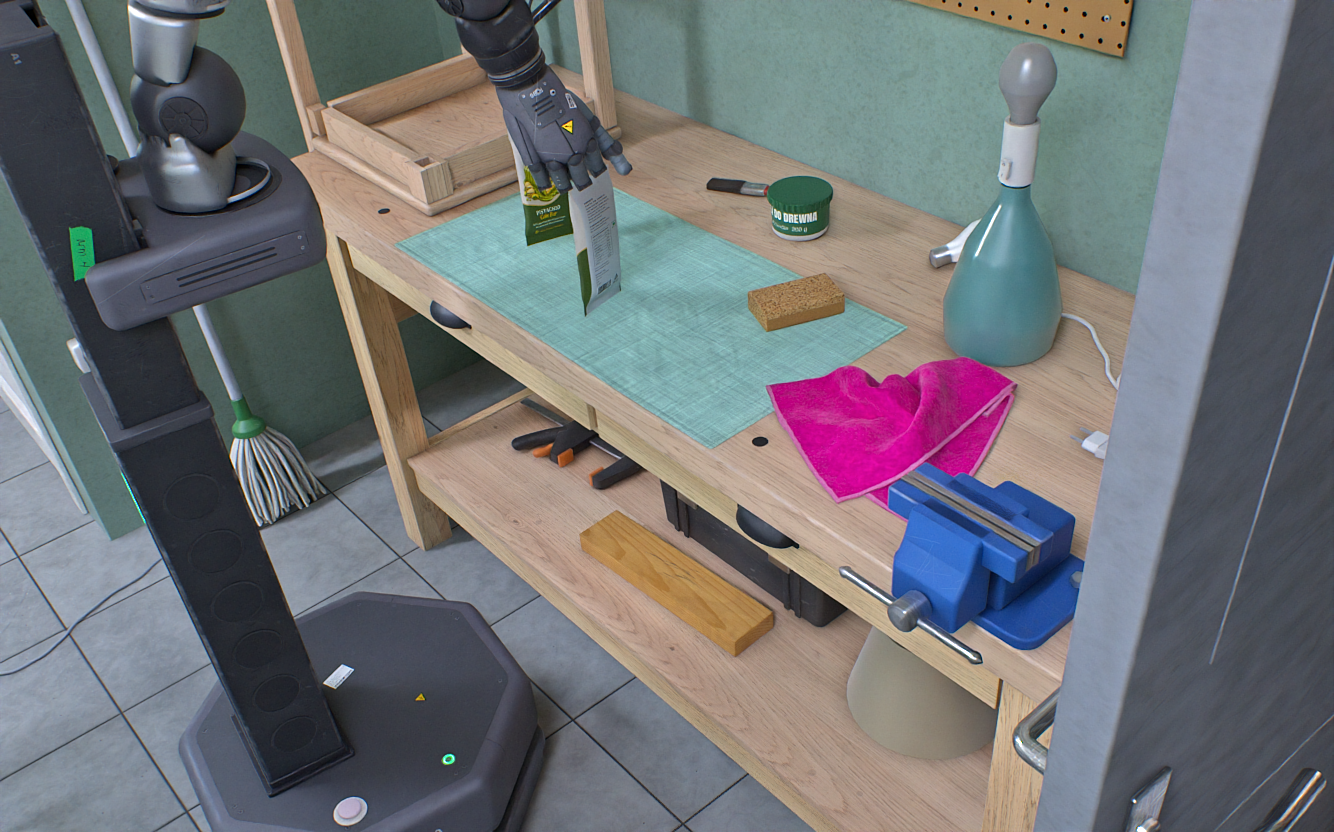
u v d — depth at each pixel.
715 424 1.415
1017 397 1.412
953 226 1.734
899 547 1.112
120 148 2.313
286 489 2.702
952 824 1.680
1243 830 0.974
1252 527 0.639
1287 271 0.514
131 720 2.266
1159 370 0.527
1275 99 0.436
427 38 2.621
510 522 2.246
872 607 1.369
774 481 1.329
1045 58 1.268
